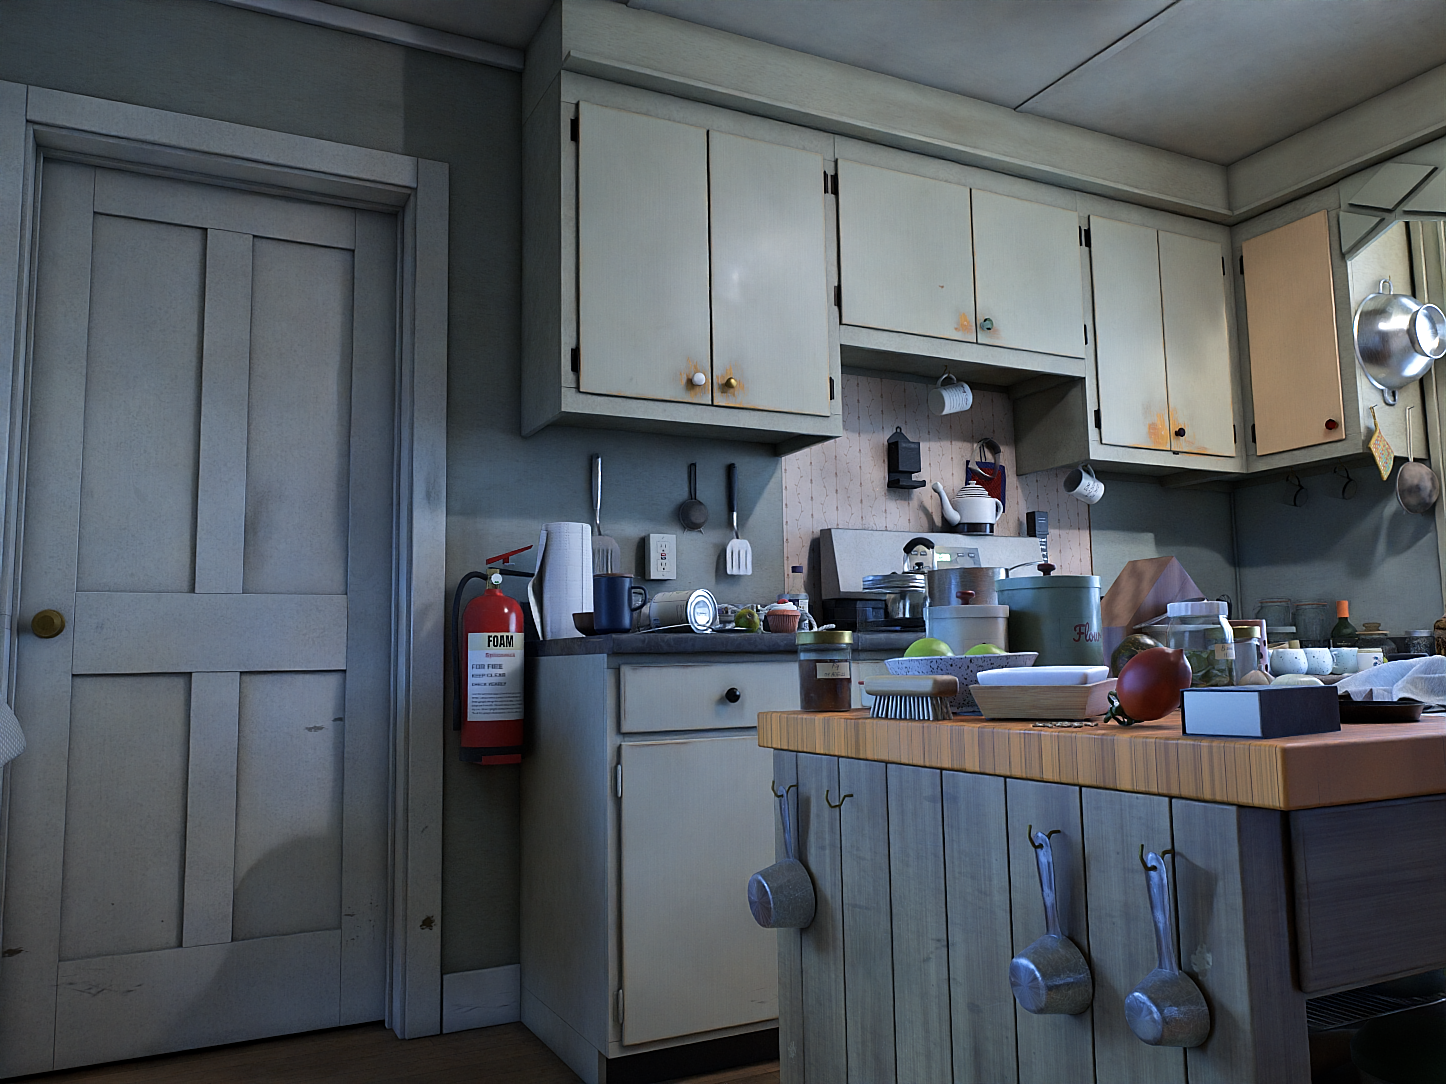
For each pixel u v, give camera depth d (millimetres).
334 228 2789
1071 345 3273
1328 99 3244
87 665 2446
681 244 2716
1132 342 3391
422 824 2597
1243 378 3605
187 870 2492
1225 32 2885
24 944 2341
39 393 2460
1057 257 3286
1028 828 934
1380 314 3232
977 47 2935
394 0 2683
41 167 2485
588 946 2264
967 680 1246
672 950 2217
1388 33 2904
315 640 2666
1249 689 832
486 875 2667
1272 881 802
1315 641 3674
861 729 1220
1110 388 3327
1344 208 3303
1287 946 802
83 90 2452
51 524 2444
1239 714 835
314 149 2649
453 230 2800
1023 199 3261
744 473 3106
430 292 2740
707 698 2310
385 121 2751
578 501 2874
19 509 2390
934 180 3102
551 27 2708
